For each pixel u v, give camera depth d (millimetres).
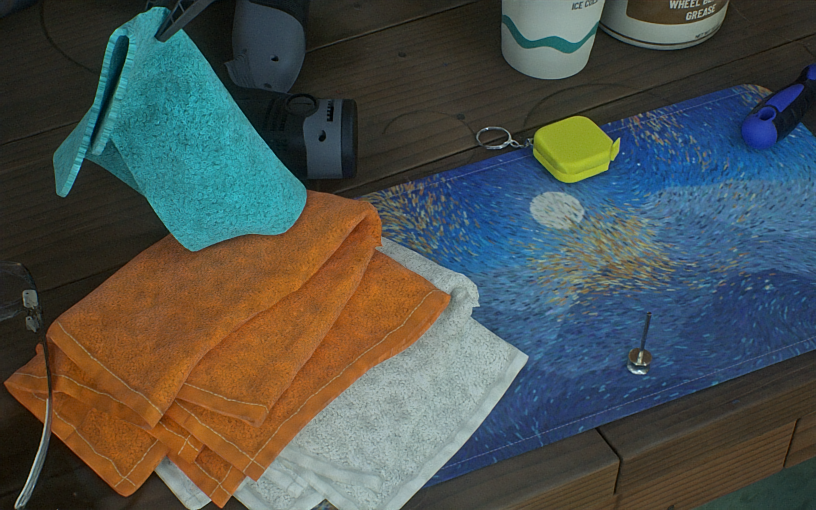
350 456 1251
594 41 1584
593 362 1346
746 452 1418
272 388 1235
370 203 1309
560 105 1528
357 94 1520
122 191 1431
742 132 1494
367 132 1492
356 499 1246
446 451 1278
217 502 1227
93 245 1392
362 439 1260
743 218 1453
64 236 1396
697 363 1352
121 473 1248
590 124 1481
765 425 1359
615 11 1569
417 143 1487
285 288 1280
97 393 1260
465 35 1578
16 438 1269
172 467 1255
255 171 1287
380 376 1291
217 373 1243
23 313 1344
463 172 1465
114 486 1243
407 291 1304
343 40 1564
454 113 1513
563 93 1538
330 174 1416
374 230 1307
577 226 1435
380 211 1431
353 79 1532
